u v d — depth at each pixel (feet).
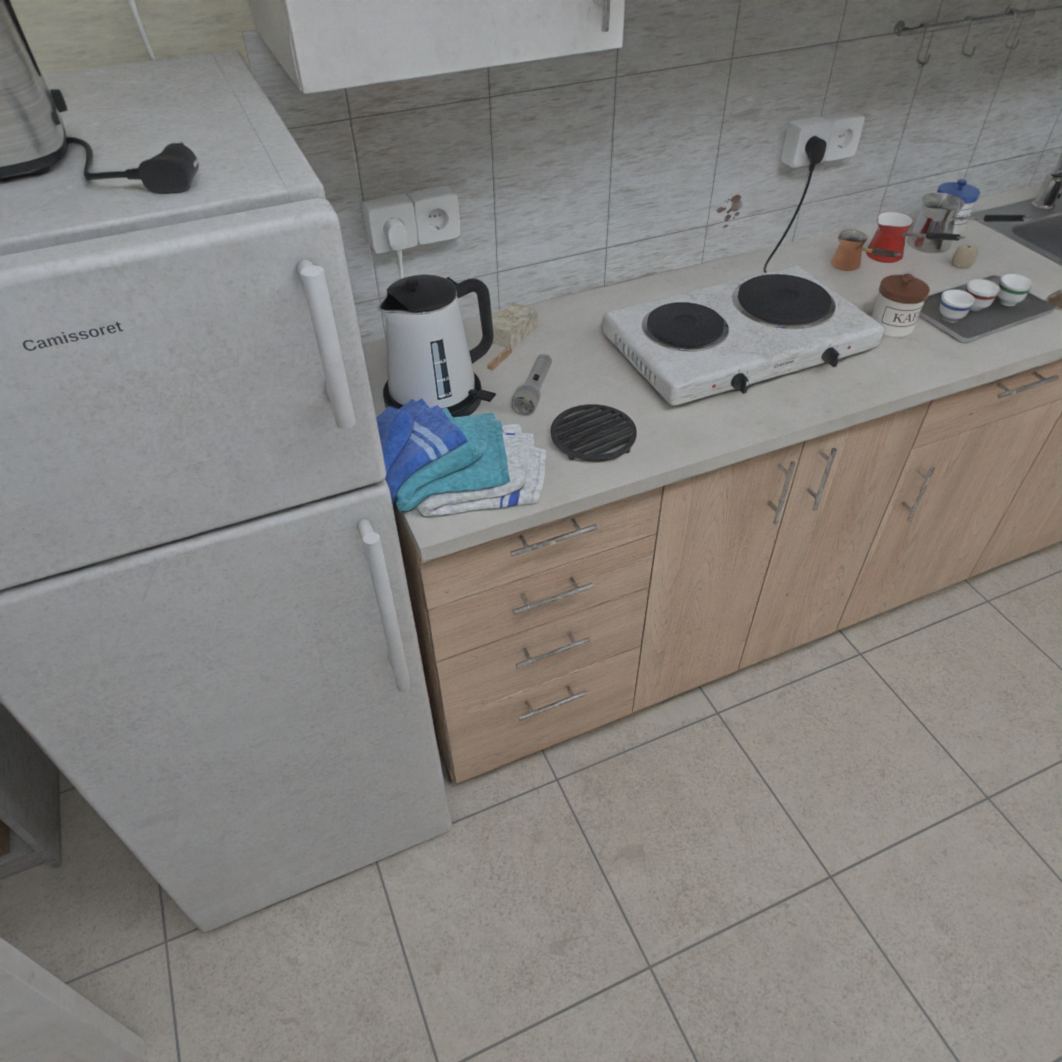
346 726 4.539
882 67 5.592
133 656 3.553
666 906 5.669
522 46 3.521
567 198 5.279
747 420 4.737
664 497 4.730
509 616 4.880
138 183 2.790
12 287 2.401
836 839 5.988
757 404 4.844
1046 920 5.572
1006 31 5.814
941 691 6.871
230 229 2.569
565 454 4.542
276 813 4.833
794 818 6.105
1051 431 6.121
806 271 5.566
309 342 2.906
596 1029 5.147
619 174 5.317
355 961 5.446
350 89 4.337
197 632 3.613
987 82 6.049
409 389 4.607
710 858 5.901
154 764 4.087
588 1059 5.034
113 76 3.622
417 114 4.559
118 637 3.448
